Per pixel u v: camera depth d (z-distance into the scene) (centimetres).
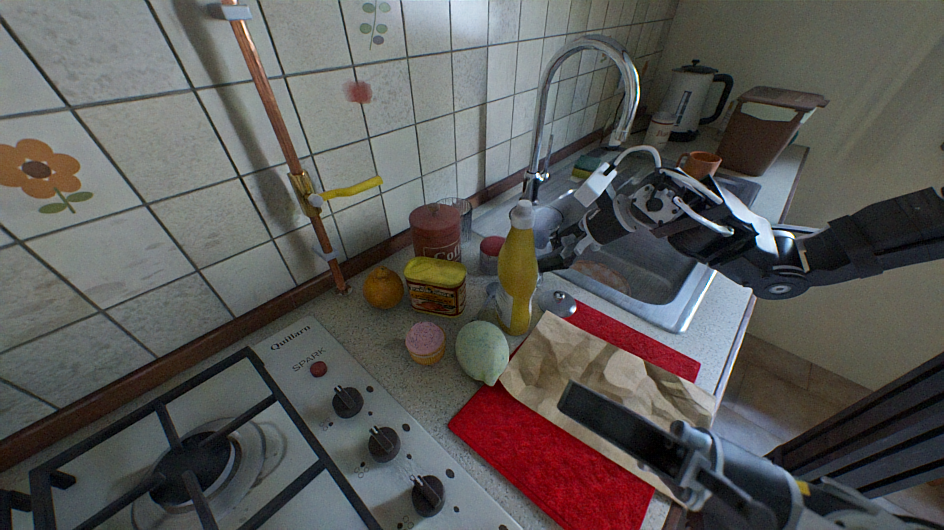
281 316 55.1
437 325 50.2
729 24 114.9
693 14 119.6
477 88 65.6
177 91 34.6
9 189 29.3
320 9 40.3
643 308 57.2
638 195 40.2
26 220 30.8
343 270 60.4
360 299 58.6
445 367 48.3
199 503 31.2
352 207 56.6
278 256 50.7
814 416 133.5
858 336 135.9
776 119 87.6
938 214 33.4
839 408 136.2
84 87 29.8
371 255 63.8
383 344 51.3
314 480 36.6
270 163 43.9
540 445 39.8
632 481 37.0
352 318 55.2
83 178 32.2
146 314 41.4
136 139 33.7
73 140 30.7
